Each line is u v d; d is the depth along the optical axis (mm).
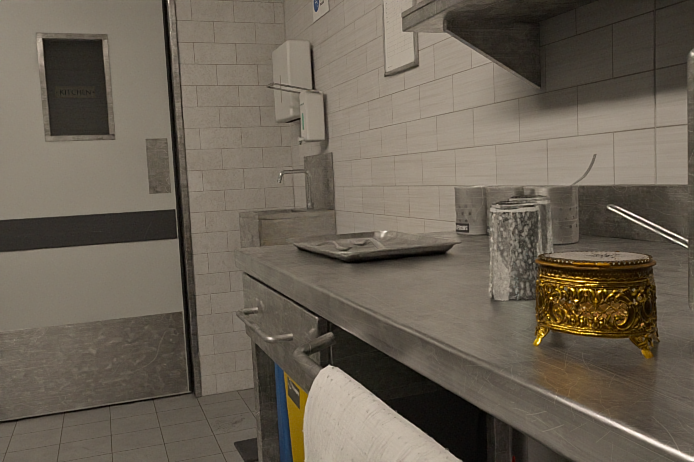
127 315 3177
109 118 3088
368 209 2444
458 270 958
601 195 1294
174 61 3110
